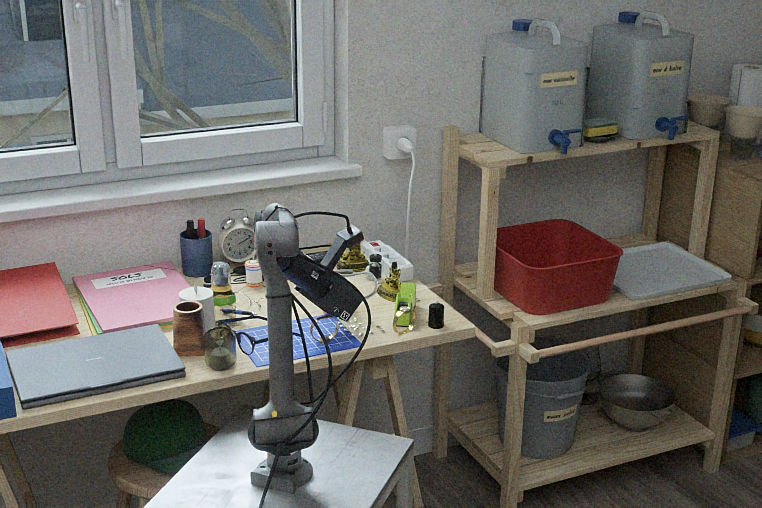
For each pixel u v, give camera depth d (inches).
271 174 106.08
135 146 102.07
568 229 116.17
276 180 105.52
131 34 98.26
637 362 134.33
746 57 127.17
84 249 100.91
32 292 94.23
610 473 123.49
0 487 81.93
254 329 91.88
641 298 109.75
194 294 89.37
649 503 118.07
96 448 108.77
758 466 125.16
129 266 103.41
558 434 114.99
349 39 104.85
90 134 99.86
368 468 79.12
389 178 112.25
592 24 116.28
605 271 107.13
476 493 119.52
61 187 101.34
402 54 107.86
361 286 100.93
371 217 112.98
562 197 122.82
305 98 107.76
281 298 74.44
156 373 82.71
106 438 108.85
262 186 105.11
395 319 90.52
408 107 110.26
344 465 79.46
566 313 106.85
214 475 78.07
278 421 75.55
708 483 121.80
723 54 125.51
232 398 113.52
